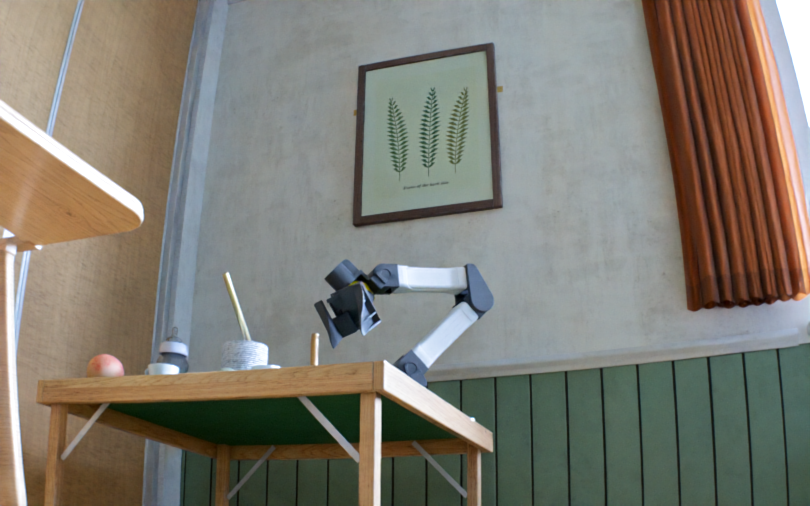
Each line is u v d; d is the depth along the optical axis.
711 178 2.267
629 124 2.509
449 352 2.453
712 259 2.206
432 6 2.895
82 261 2.329
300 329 2.631
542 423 2.289
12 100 2.079
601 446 2.215
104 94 2.493
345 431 2.012
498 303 2.455
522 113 2.638
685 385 2.195
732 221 2.206
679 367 2.217
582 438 2.240
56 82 2.267
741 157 2.262
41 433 2.064
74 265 2.292
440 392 2.413
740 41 2.371
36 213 1.030
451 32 2.831
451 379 2.410
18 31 2.107
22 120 0.839
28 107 2.143
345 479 2.413
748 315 2.204
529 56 2.701
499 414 2.337
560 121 2.587
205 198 2.924
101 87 2.480
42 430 2.069
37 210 1.022
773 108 2.278
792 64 2.467
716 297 2.156
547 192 2.522
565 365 2.314
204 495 2.537
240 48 3.118
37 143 0.859
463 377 2.400
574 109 2.585
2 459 1.009
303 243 2.732
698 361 2.205
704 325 2.238
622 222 2.415
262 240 2.787
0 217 1.040
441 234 2.587
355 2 3.013
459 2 2.865
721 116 2.315
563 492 2.205
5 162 0.896
